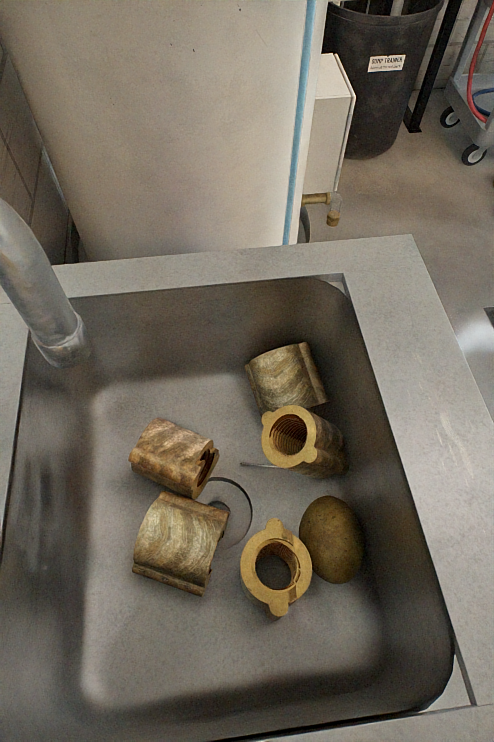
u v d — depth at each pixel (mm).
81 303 504
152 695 468
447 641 342
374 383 455
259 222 903
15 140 951
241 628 505
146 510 569
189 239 870
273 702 450
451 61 2237
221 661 489
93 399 627
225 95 663
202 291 512
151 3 551
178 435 545
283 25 634
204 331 575
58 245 1163
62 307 209
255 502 574
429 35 1715
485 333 1581
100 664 488
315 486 584
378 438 449
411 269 521
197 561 475
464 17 2080
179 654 493
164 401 644
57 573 477
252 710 425
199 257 530
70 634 482
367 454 487
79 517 544
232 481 590
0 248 170
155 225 841
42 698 407
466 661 332
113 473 592
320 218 1865
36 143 1080
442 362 459
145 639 500
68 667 467
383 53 1672
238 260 527
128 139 701
